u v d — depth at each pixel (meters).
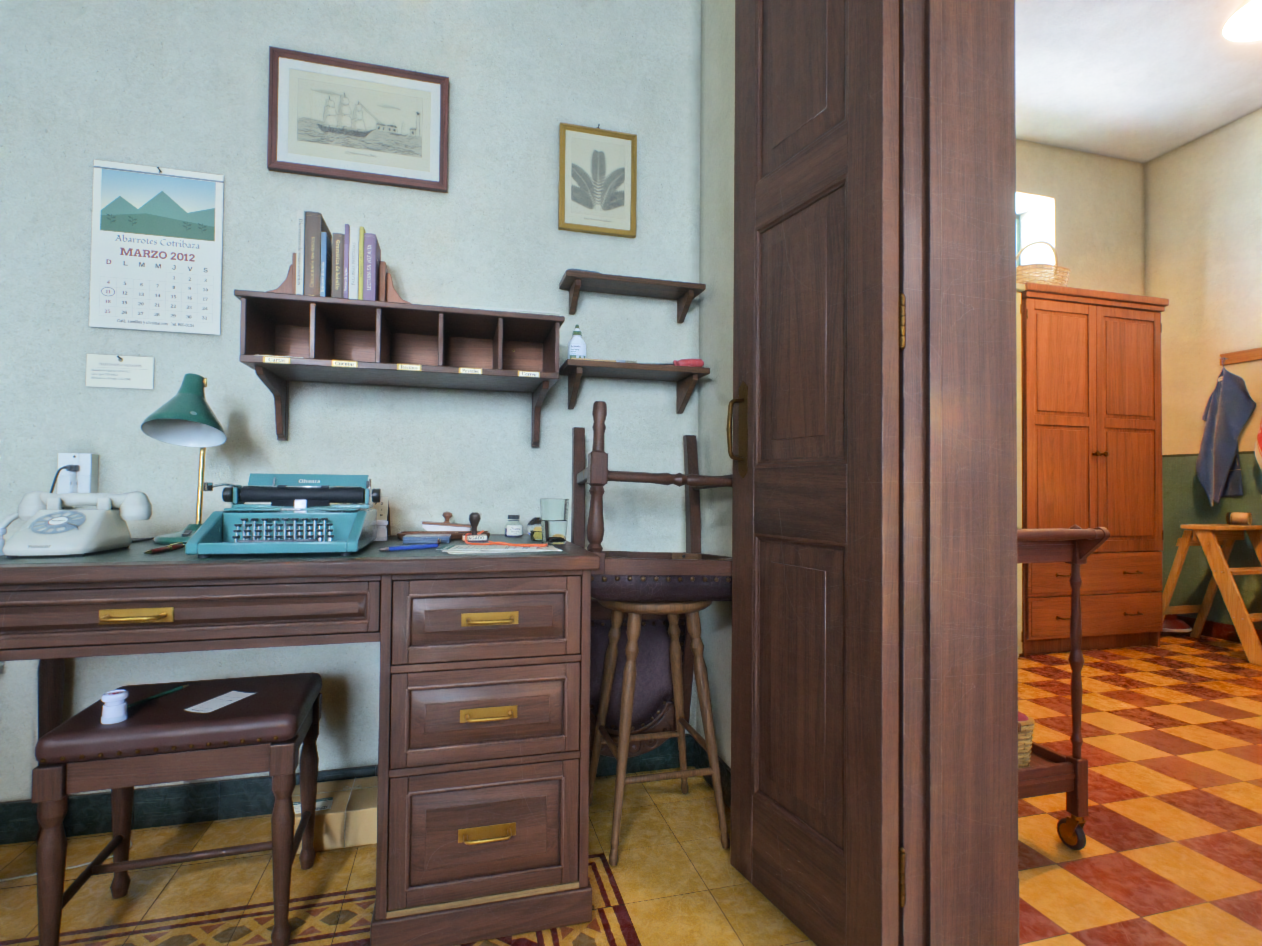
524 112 1.945
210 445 1.528
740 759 1.462
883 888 1.085
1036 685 2.922
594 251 1.996
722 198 1.913
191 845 1.564
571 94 1.985
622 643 1.843
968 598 1.151
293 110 1.761
